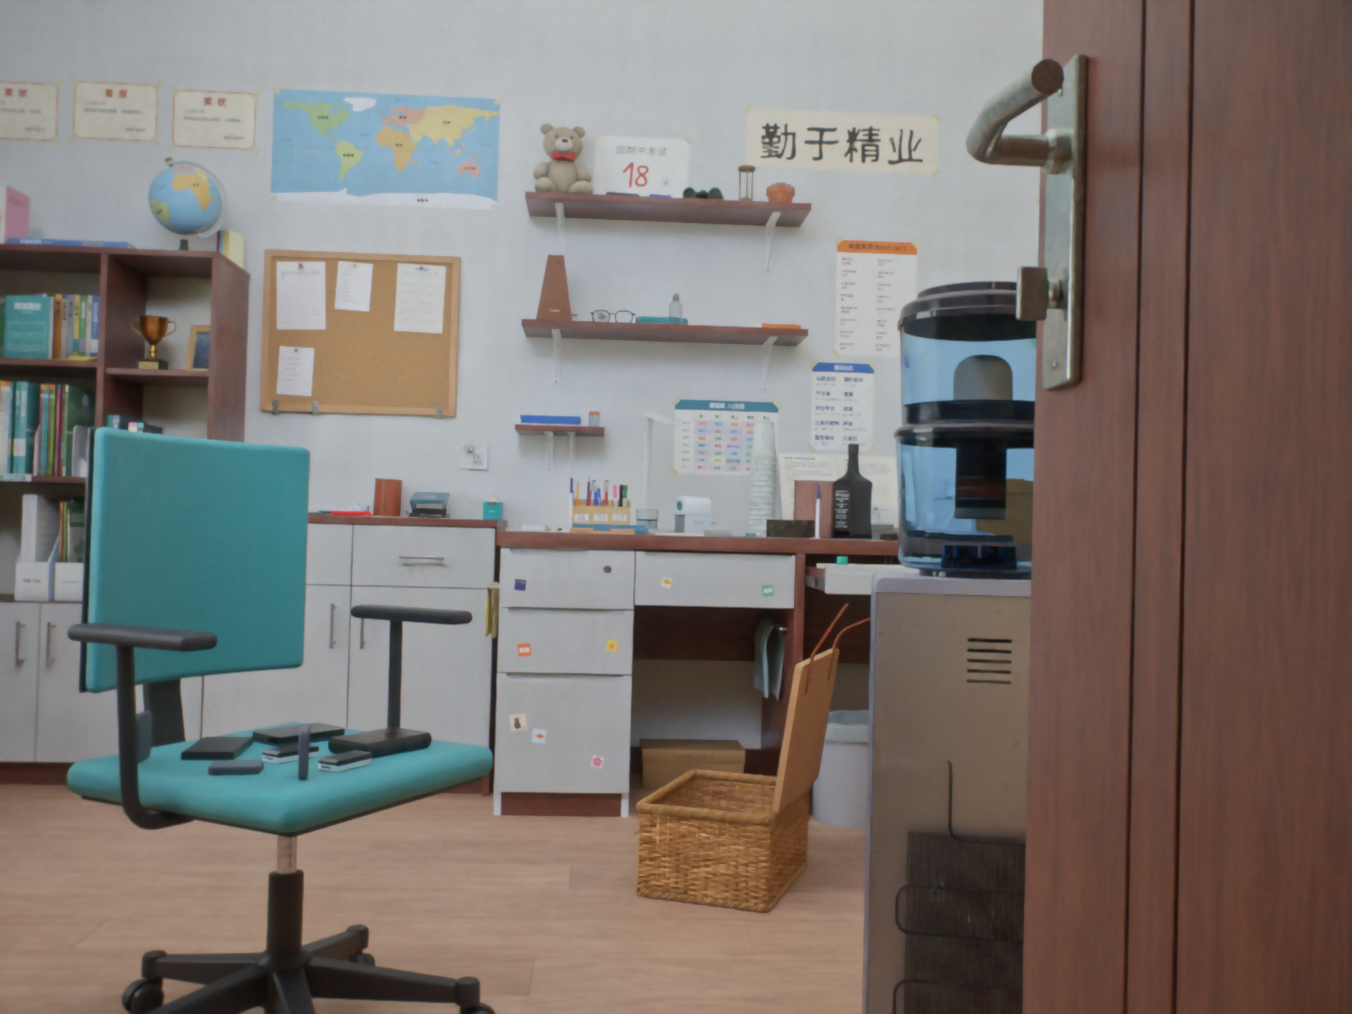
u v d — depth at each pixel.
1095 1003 0.643
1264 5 0.492
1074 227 0.689
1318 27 0.452
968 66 3.869
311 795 1.500
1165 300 0.579
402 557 3.324
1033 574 0.764
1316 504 0.444
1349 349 0.426
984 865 1.167
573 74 3.795
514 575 3.153
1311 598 0.446
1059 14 0.743
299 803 1.476
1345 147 0.432
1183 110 0.565
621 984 2.020
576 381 3.780
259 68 3.738
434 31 3.772
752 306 3.816
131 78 3.715
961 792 1.190
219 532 1.884
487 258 3.770
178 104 3.721
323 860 2.707
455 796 3.373
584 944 2.209
